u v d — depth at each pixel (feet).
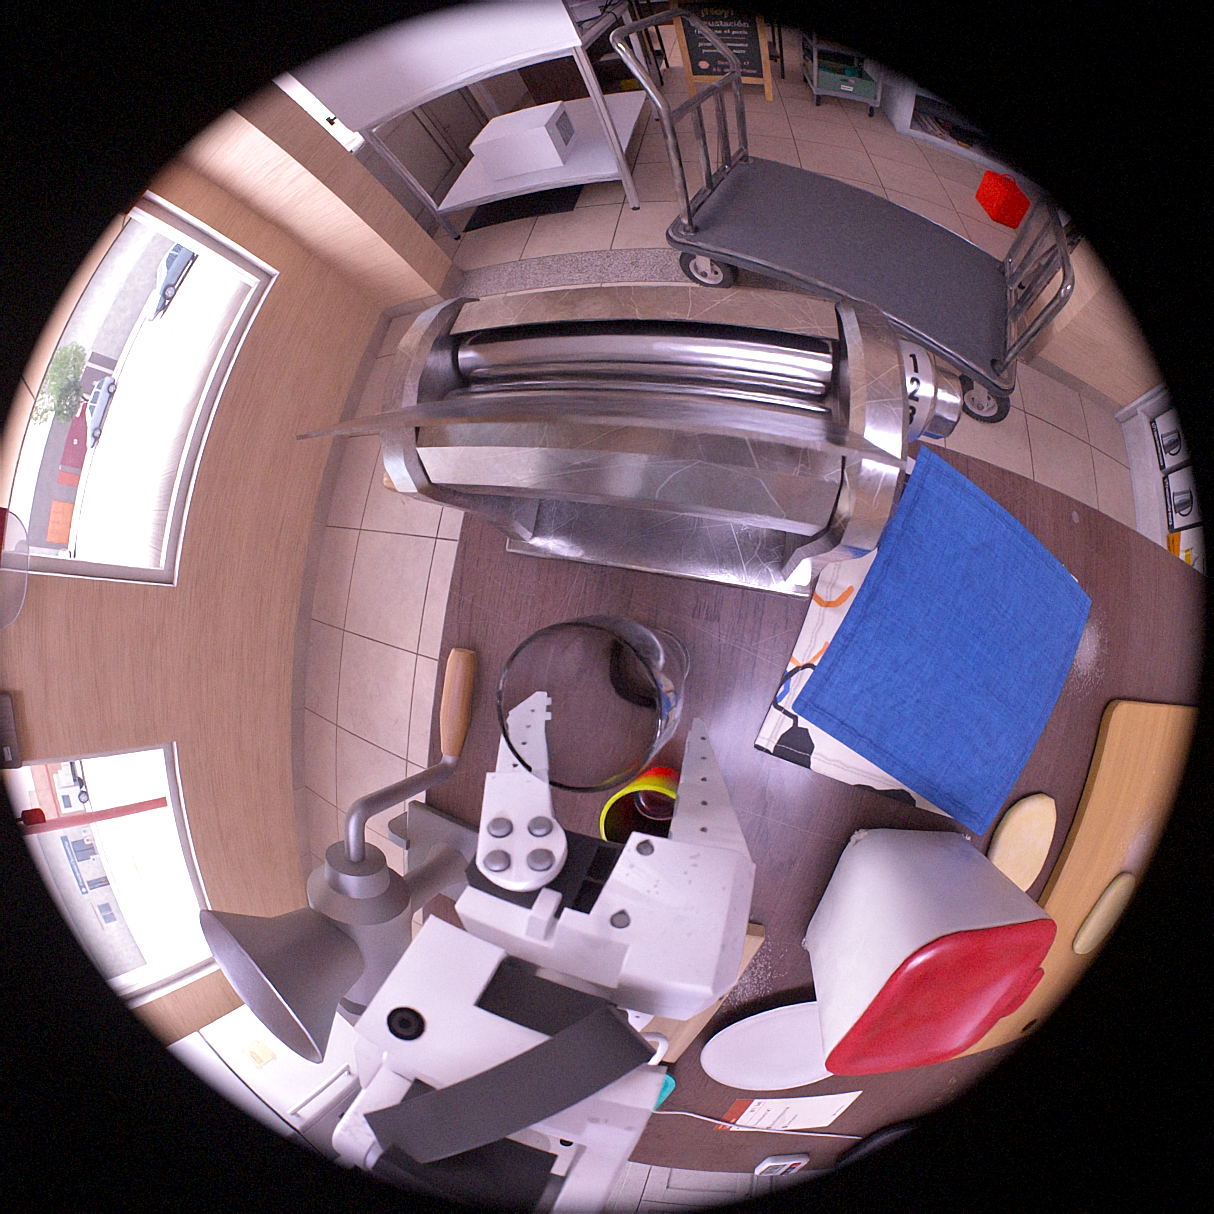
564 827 0.889
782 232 2.659
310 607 5.092
